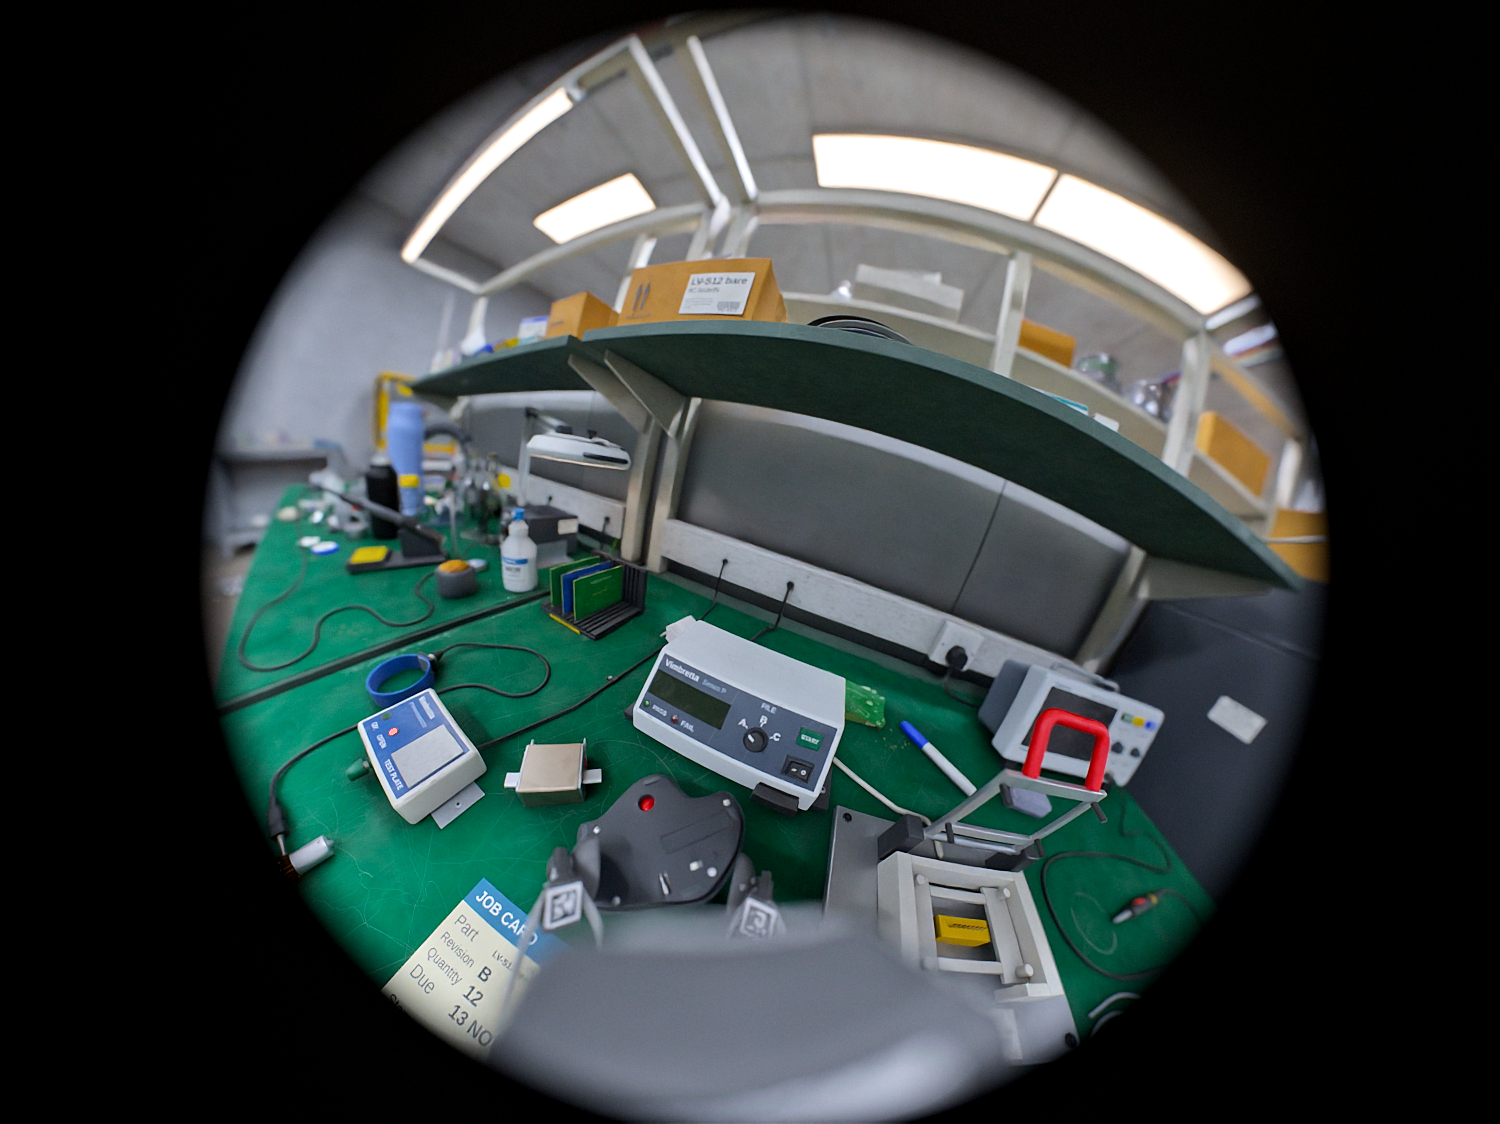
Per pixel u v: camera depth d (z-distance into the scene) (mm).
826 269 1480
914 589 548
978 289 1149
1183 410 222
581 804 162
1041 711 266
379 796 84
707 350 285
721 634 314
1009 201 531
